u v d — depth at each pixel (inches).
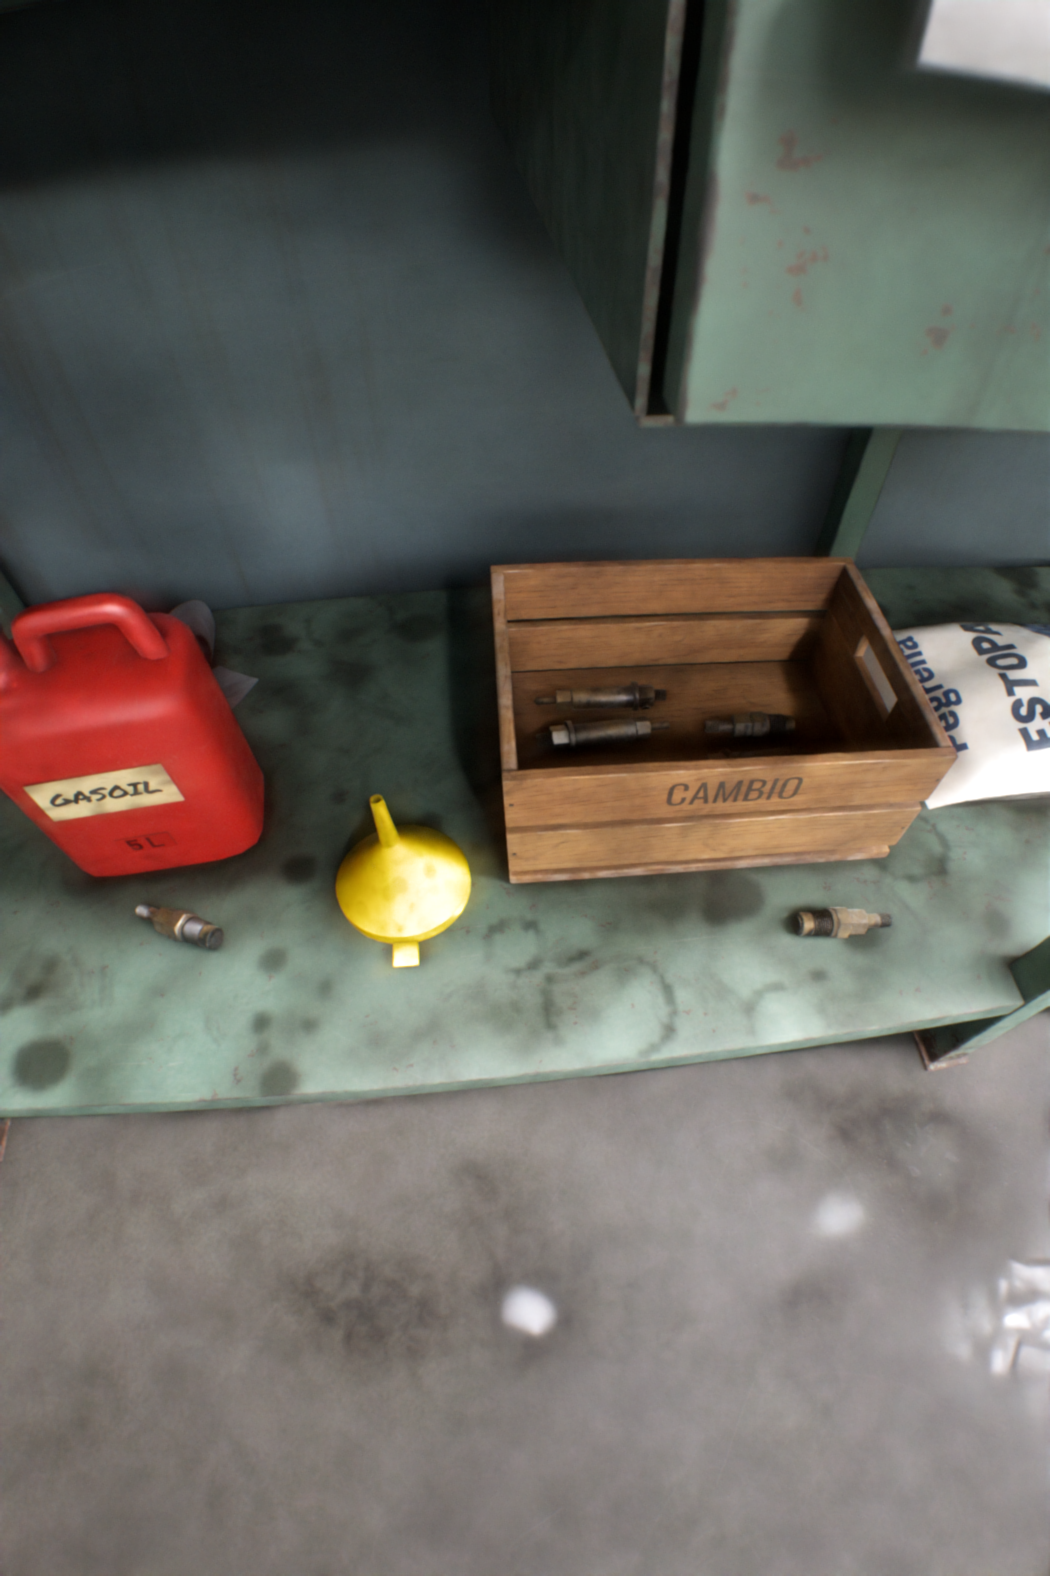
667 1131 28.82
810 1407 22.91
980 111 3.91
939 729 22.74
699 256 4.73
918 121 3.97
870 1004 23.88
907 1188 27.33
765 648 31.49
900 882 26.64
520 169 12.92
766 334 5.21
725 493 34.77
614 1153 28.31
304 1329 24.35
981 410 5.84
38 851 27.05
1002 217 4.50
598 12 5.56
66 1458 21.18
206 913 25.64
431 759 29.84
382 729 30.77
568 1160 28.15
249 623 34.77
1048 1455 21.41
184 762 22.18
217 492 31.49
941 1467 21.49
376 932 24.66
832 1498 21.13
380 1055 22.82
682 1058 23.13
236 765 25.09
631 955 24.93
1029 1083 29.66
